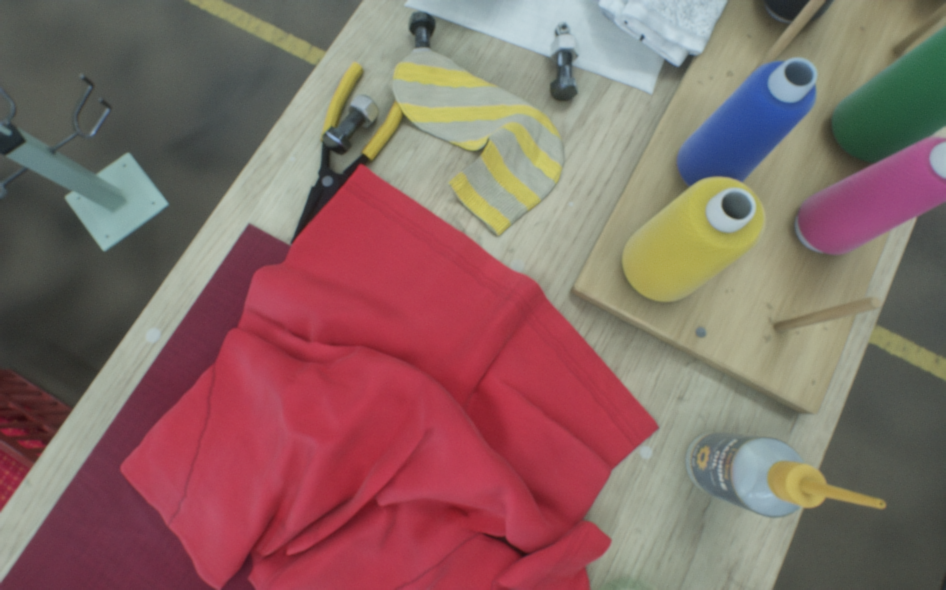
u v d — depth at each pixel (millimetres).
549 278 387
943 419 1134
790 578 1066
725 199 272
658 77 425
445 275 382
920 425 1132
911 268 1211
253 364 347
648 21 391
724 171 340
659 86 423
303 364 348
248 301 369
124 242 1243
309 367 337
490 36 435
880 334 1177
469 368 348
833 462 1116
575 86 400
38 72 1350
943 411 1138
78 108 1049
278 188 405
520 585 322
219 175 1280
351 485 337
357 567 334
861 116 355
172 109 1322
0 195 1017
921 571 1067
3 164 1292
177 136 1305
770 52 365
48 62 1357
